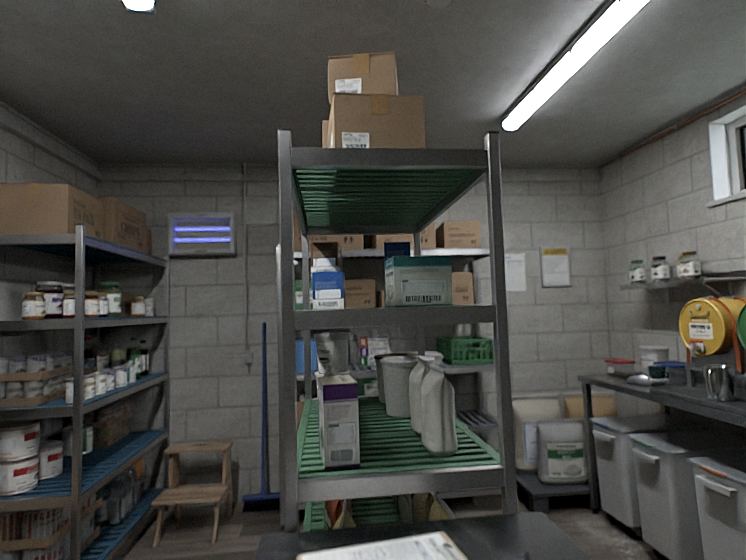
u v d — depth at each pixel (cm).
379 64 135.2
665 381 255.0
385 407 187.8
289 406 109.2
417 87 241.7
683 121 297.2
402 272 153.8
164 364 332.9
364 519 177.5
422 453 126.9
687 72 236.3
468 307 116.0
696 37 205.3
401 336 359.7
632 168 346.6
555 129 306.2
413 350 360.1
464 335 365.6
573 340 375.5
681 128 297.8
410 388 149.4
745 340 209.8
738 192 273.5
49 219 226.0
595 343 377.4
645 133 319.4
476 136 313.8
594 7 181.8
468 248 318.0
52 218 226.2
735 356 220.4
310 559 92.6
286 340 110.2
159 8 174.2
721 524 200.6
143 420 334.3
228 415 341.2
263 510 317.9
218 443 310.4
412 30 192.3
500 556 92.4
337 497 109.2
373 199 167.7
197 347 342.2
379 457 124.6
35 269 267.8
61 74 219.1
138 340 337.8
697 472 211.6
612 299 374.1
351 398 118.7
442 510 130.1
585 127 304.6
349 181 143.7
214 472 337.3
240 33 190.8
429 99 256.0
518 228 377.0
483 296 369.5
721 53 219.5
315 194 156.6
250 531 291.4
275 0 171.5
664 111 283.6
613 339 374.2
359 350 333.2
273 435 343.9
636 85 248.2
